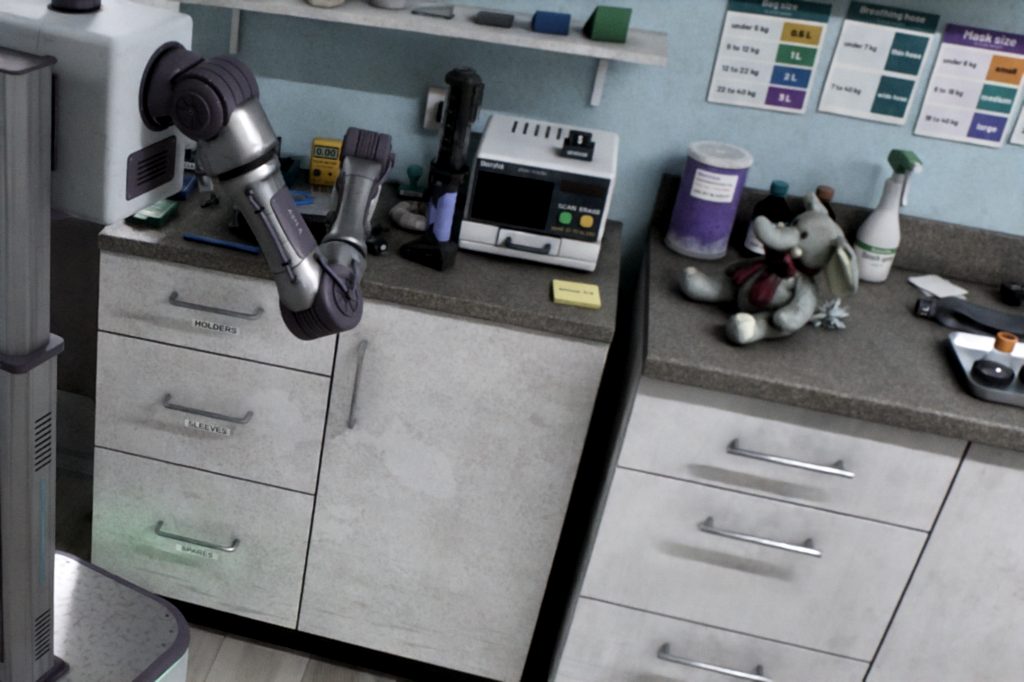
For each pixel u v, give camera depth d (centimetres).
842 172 229.7
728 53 226.5
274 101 261.8
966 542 198.0
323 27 250.9
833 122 226.1
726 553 214.0
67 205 185.7
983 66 212.2
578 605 229.2
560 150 225.4
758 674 220.3
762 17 221.6
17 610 214.2
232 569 263.1
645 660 229.8
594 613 228.8
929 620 206.6
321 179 257.4
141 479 260.0
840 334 208.2
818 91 224.5
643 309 223.9
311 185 258.4
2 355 190.7
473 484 234.0
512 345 218.3
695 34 227.5
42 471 202.9
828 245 198.6
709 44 227.4
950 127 218.8
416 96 251.1
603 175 216.8
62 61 175.4
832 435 197.7
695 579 218.4
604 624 229.2
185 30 180.7
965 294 223.9
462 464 232.8
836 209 231.3
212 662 271.4
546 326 213.5
